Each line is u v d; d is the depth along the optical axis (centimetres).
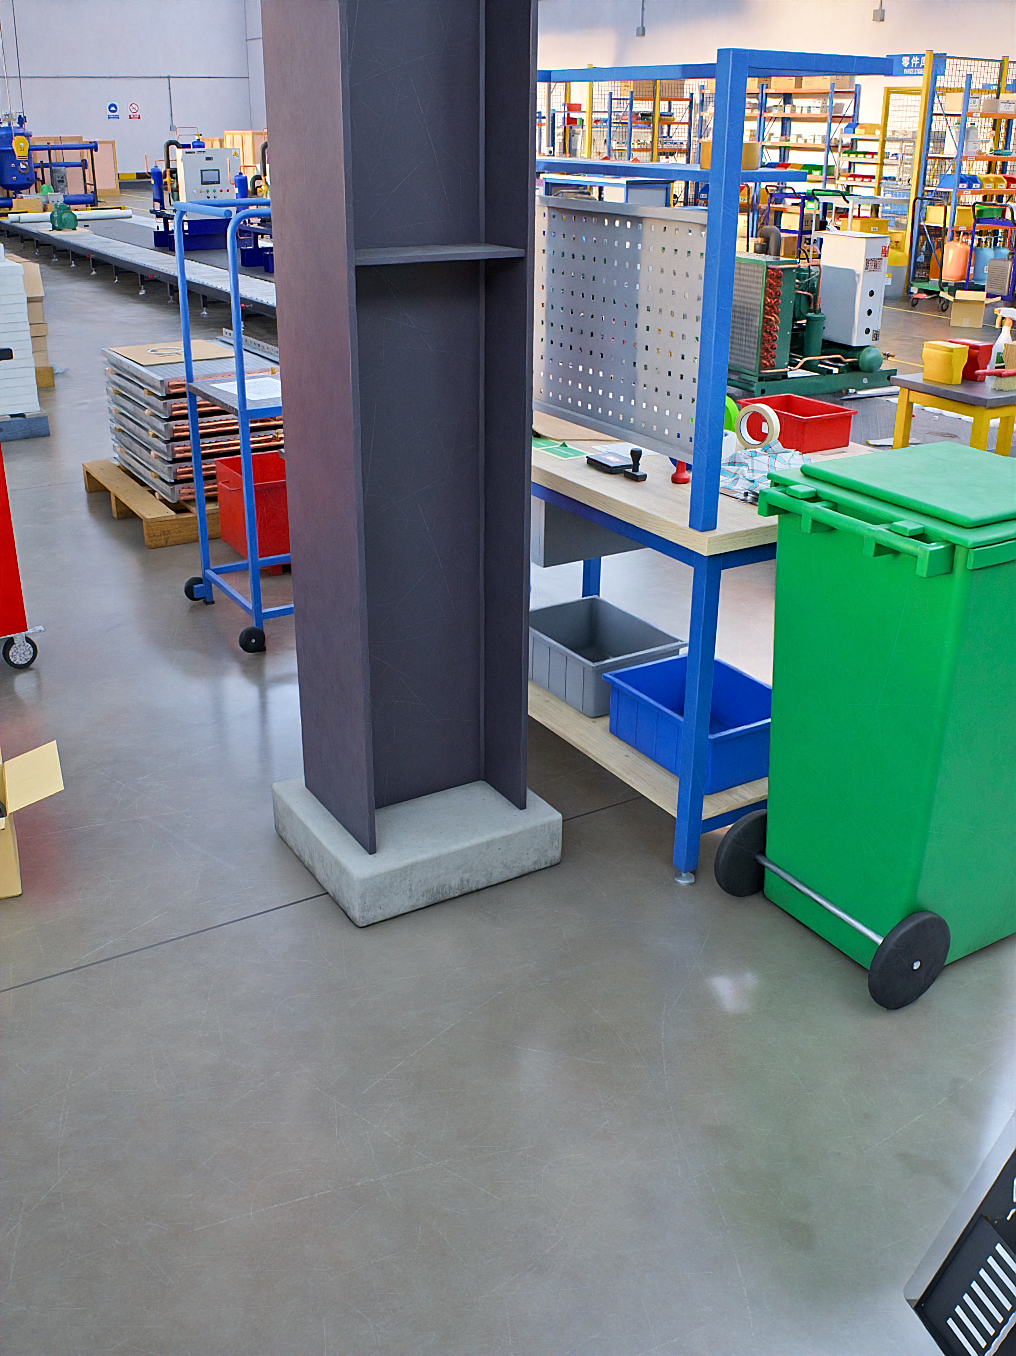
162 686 370.5
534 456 297.0
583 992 242.6
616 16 1849.7
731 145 216.9
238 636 406.3
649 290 246.8
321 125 214.2
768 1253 185.7
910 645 217.3
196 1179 198.2
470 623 276.2
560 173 1551.7
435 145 234.6
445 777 287.2
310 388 240.6
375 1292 179.1
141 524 516.3
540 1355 169.8
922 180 1184.7
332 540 246.1
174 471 492.8
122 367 522.8
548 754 333.0
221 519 480.5
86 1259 183.4
